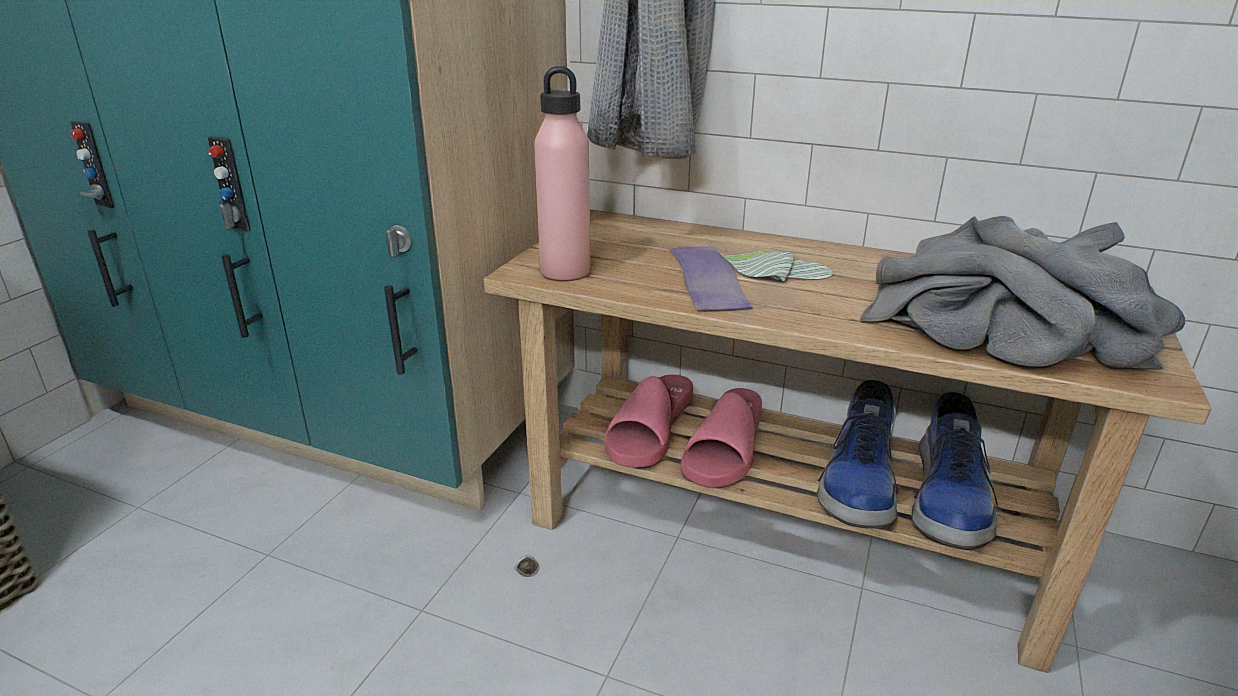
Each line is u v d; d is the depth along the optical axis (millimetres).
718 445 1251
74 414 1564
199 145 1136
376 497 1384
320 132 1038
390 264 1092
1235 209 1037
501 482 1424
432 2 961
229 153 1112
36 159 1299
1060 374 878
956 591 1187
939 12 1073
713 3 1158
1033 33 1040
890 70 1129
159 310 1346
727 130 1260
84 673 1045
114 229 1298
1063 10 1016
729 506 1366
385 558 1248
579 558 1250
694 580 1208
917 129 1149
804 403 1424
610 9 1110
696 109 1235
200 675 1046
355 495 1388
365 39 948
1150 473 1234
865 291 1083
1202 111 1004
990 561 1059
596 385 1460
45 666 1054
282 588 1188
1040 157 1102
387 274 1102
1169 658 1073
